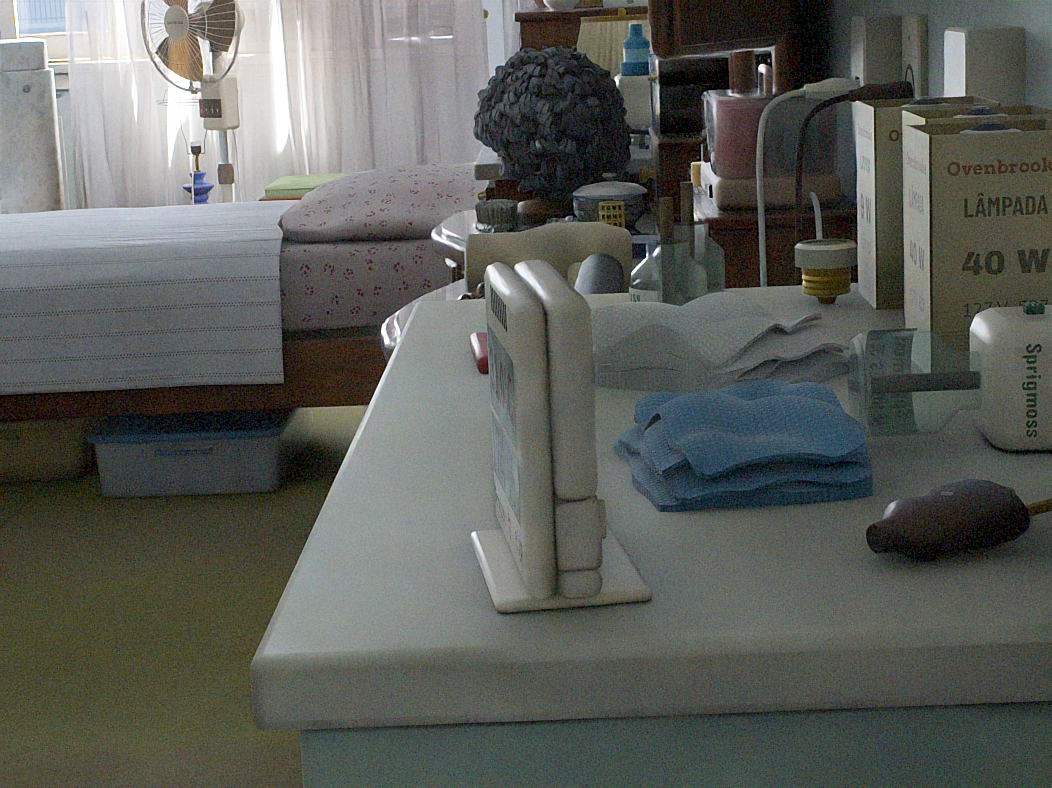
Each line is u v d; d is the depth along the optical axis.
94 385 4.382
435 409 0.871
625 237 1.971
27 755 3.006
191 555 4.047
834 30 2.064
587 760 0.564
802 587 0.595
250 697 3.210
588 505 0.575
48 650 3.491
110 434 4.507
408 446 0.803
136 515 4.383
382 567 0.636
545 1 4.320
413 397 0.899
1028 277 0.878
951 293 0.880
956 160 0.869
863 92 1.571
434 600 0.599
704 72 2.687
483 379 0.933
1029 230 0.874
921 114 1.024
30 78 6.530
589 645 0.554
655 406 0.762
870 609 0.572
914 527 0.608
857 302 1.100
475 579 0.618
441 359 0.988
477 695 0.555
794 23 2.042
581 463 0.572
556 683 0.554
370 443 0.811
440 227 2.786
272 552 4.042
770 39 1.990
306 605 0.600
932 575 0.601
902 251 1.067
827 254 1.079
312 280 4.387
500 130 2.753
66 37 7.498
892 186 1.061
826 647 0.551
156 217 5.069
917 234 0.906
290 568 3.923
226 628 3.568
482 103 2.788
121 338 4.363
